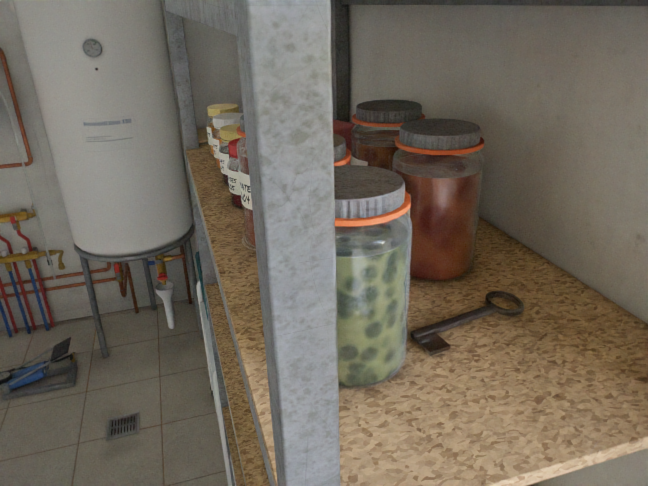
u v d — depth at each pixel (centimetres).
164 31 204.4
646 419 39.2
